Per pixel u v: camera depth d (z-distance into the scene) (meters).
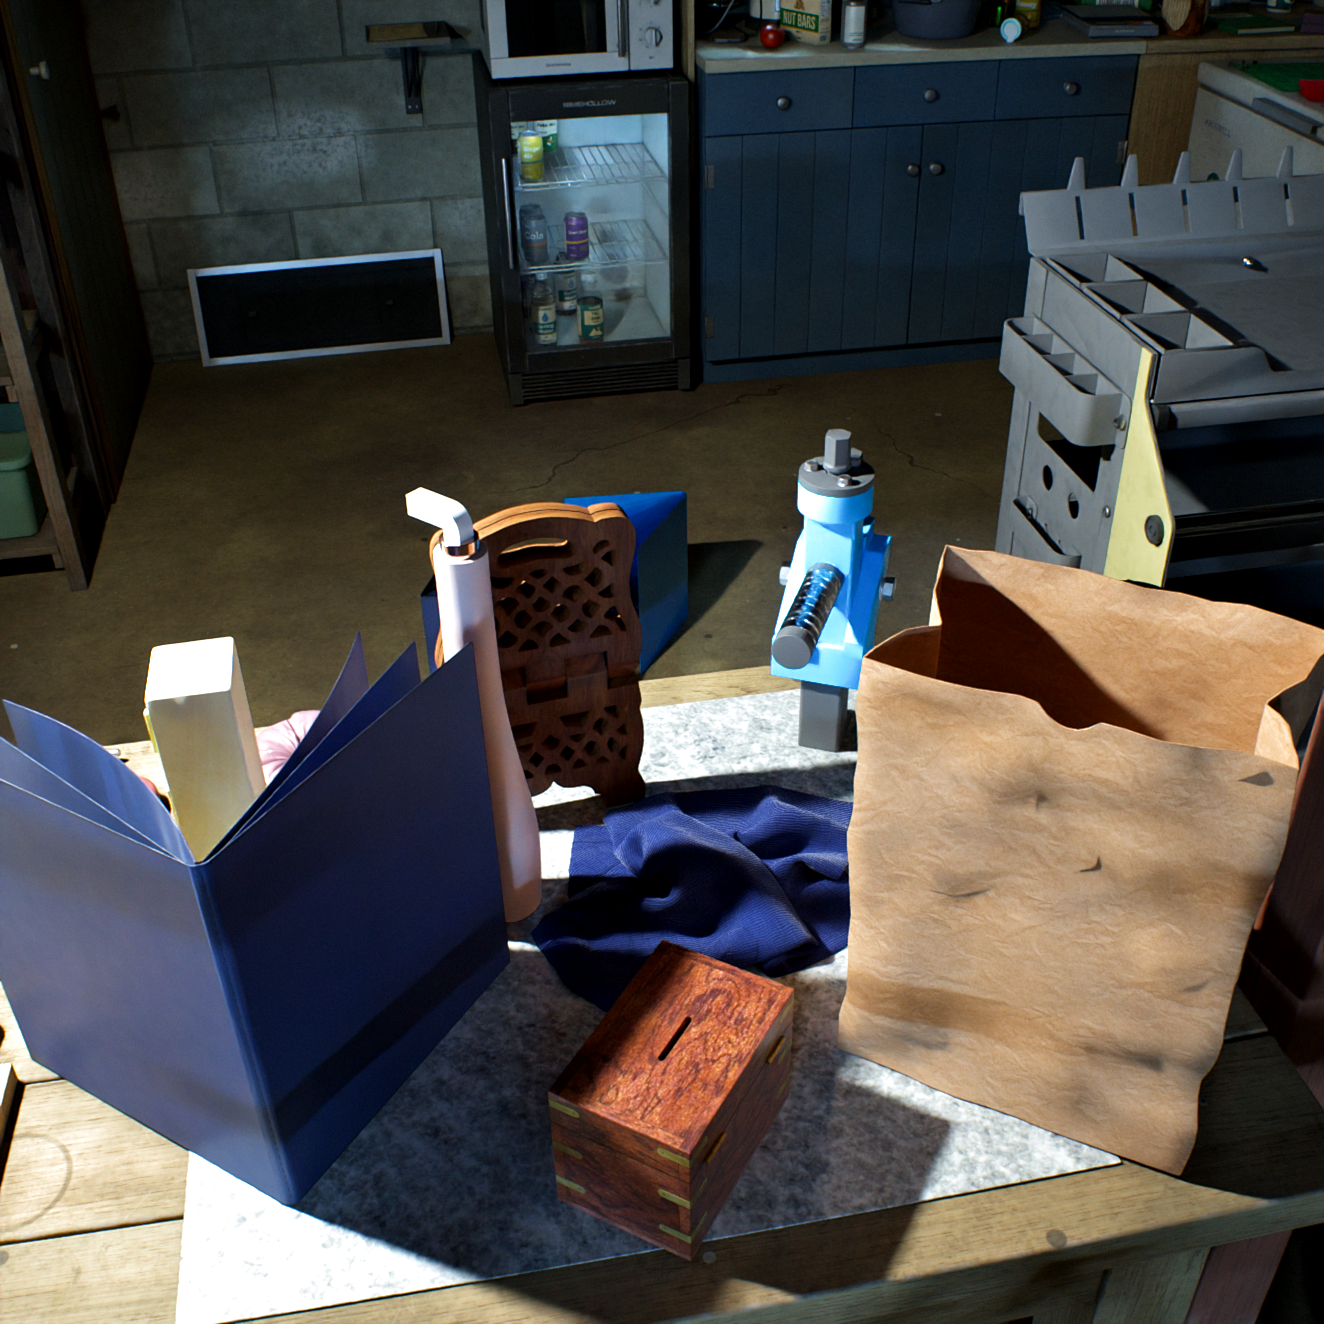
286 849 0.868
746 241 3.854
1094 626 0.975
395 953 1.005
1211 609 0.934
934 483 3.606
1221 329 1.862
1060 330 1.877
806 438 3.826
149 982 0.906
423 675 2.941
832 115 3.711
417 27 3.854
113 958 0.916
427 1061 1.077
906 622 3.081
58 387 3.307
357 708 0.944
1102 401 1.721
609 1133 0.904
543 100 3.540
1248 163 3.608
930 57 3.645
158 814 0.874
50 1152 1.013
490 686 1.066
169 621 3.124
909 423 3.895
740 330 3.993
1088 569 1.885
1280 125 3.454
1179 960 0.884
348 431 3.901
